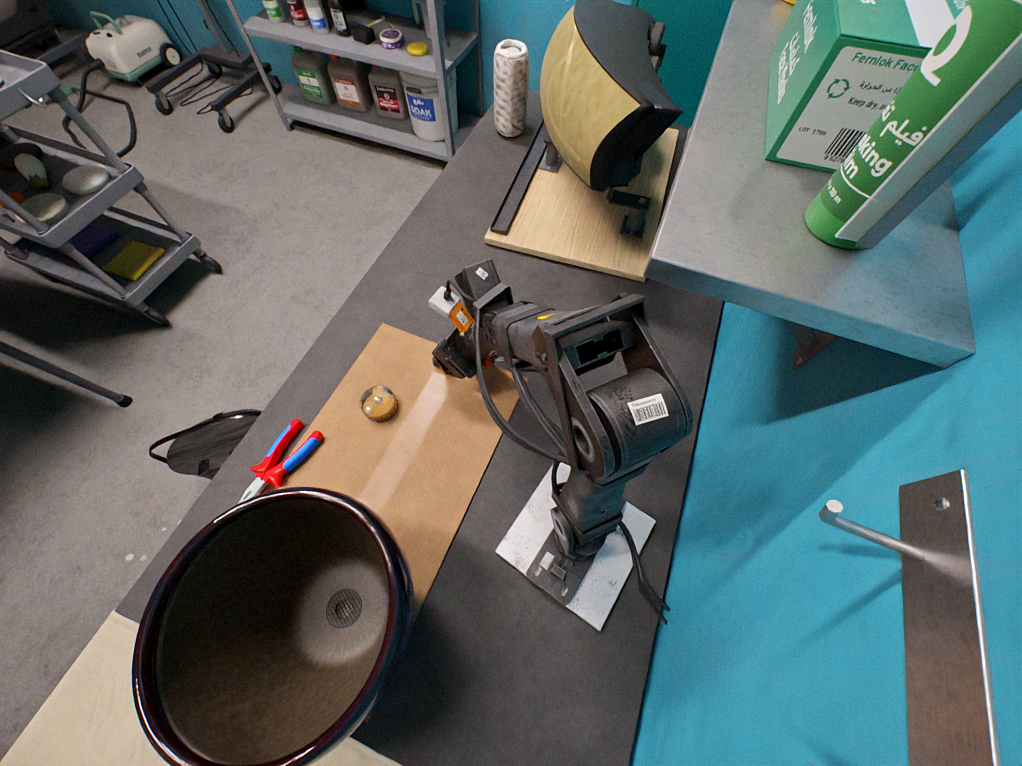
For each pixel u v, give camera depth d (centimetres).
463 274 56.8
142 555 144.4
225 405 171.4
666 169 102.8
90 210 148.7
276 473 65.6
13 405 170.0
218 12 258.6
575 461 32.8
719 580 48.5
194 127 259.4
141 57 270.9
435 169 243.7
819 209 30.0
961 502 23.6
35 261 184.1
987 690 19.3
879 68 28.0
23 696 125.6
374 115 247.7
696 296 87.0
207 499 66.1
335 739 35.0
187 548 41.5
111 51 257.9
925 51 26.7
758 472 48.6
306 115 246.7
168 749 34.4
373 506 65.6
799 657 32.0
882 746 23.5
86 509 151.3
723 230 31.1
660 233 30.9
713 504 57.8
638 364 32.8
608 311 29.0
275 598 54.5
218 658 45.8
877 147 25.4
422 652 57.0
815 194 33.2
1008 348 24.5
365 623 56.2
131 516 150.4
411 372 77.0
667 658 54.6
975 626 20.7
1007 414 23.3
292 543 54.3
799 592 34.6
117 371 178.1
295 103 252.4
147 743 52.0
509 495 67.2
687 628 52.1
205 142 252.5
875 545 28.8
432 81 208.2
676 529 65.6
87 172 157.5
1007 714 18.6
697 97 120.9
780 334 56.1
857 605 28.5
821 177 34.2
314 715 44.9
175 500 153.3
